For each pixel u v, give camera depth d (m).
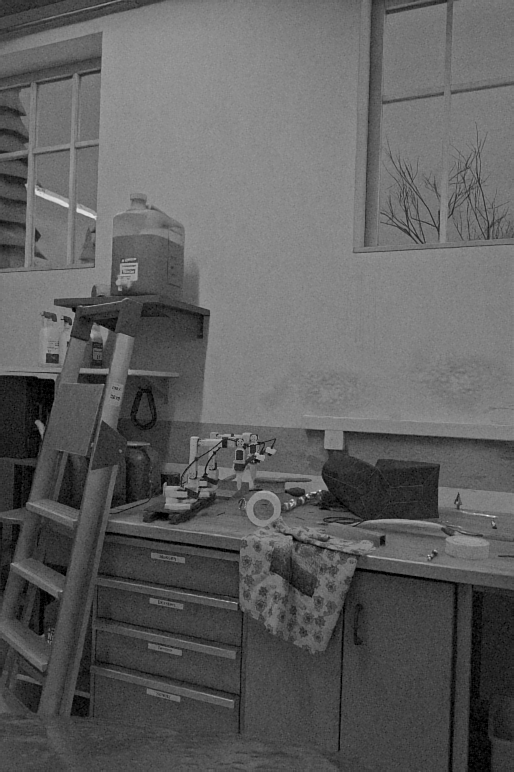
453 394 2.543
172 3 3.089
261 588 1.849
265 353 2.868
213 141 2.989
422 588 1.718
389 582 1.753
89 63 3.528
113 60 3.222
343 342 2.725
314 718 1.832
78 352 2.390
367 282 2.688
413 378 2.606
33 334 3.402
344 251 2.729
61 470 2.362
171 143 3.079
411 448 2.605
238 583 1.953
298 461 2.798
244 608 1.873
